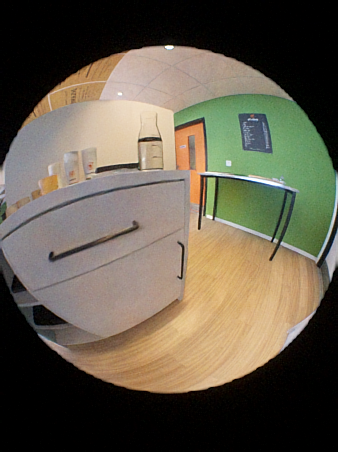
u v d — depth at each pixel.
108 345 0.273
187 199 0.364
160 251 0.353
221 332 0.379
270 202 1.086
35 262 0.093
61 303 0.137
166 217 0.324
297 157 0.469
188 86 0.714
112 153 0.573
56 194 0.122
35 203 0.089
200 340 0.360
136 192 0.238
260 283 0.651
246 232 1.496
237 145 1.178
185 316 0.560
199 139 1.729
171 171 0.284
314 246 0.428
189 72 0.366
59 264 0.145
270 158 0.859
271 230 1.156
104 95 0.640
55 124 0.194
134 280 0.313
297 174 0.579
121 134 0.552
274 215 1.074
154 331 0.453
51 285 0.123
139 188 0.240
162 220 0.317
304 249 0.623
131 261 0.285
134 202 0.243
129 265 0.284
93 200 0.179
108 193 0.196
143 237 0.290
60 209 0.135
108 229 0.218
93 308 0.222
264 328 0.240
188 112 1.474
